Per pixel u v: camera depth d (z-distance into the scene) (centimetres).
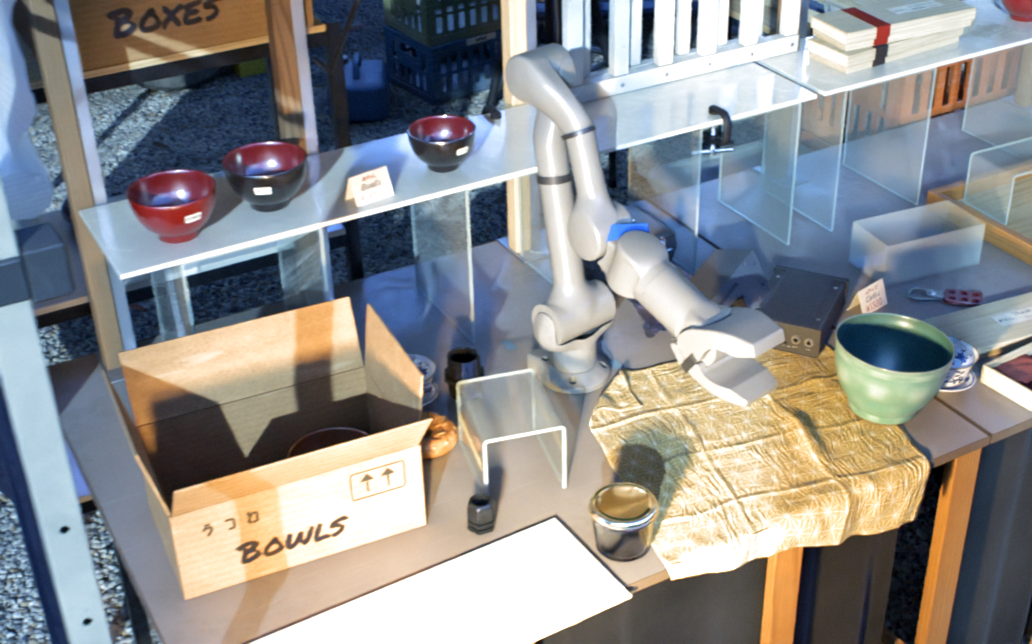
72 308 213.6
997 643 237.7
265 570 168.5
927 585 210.2
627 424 193.9
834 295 213.5
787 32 237.8
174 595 166.3
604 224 184.6
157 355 174.3
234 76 488.4
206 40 204.9
